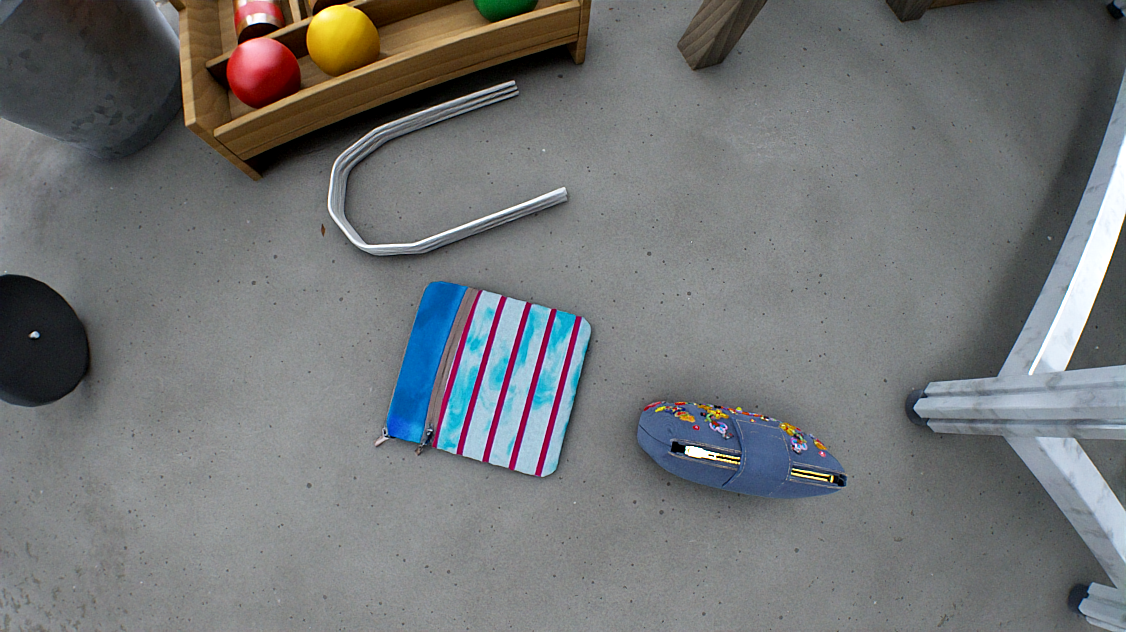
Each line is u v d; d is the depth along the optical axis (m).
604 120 0.502
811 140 0.505
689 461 0.336
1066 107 0.539
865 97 0.520
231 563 0.402
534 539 0.416
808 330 0.460
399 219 0.474
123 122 0.437
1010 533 0.419
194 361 0.440
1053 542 0.416
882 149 0.506
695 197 0.486
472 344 0.430
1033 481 0.430
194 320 0.449
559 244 0.472
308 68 0.452
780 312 0.463
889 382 0.451
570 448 0.433
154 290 0.454
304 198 0.478
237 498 0.415
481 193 0.481
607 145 0.496
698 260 0.472
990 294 0.474
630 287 0.465
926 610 0.403
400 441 0.431
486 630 0.398
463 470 0.427
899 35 0.546
